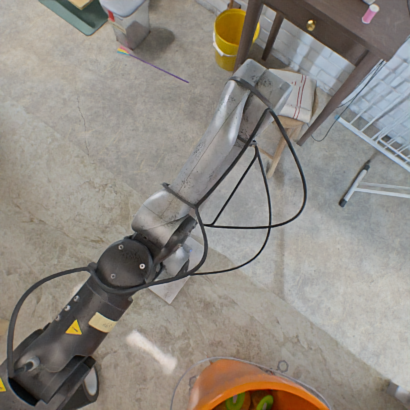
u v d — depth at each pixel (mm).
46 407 307
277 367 634
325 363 647
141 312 643
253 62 363
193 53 1795
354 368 649
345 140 1723
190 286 666
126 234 685
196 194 364
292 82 1237
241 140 400
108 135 1608
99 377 604
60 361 314
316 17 1044
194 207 368
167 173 1579
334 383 638
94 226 683
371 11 944
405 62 1369
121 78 1708
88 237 676
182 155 1613
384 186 1510
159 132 1638
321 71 1701
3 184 691
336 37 1054
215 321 651
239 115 340
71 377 323
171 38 1811
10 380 318
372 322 1463
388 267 1544
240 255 1496
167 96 1702
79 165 719
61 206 689
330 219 1587
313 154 1682
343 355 654
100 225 685
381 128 1743
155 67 1743
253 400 576
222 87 1749
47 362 312
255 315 661
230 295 668
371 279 1519
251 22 1224
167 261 532
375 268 1537
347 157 1695
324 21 1037
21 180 697
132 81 1709
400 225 1611
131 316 639
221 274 679
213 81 1754
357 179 1638
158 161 1593
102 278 338
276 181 1619
